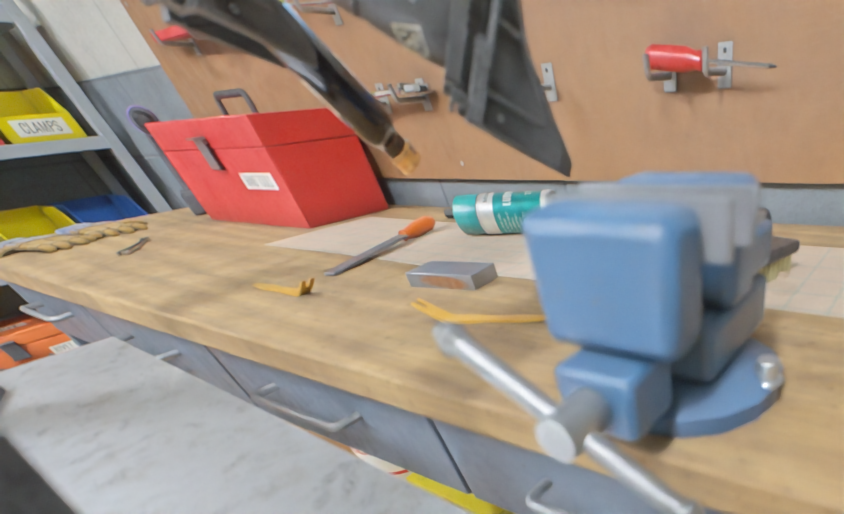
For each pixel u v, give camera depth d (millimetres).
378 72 934
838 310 478
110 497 357
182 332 635
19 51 1519
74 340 1244
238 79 1133
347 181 1038
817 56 607
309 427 725
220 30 377
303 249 857
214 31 375
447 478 590
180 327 625
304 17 931
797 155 690
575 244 223
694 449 317
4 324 1576
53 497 169
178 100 1317
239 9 340
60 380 532
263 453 389
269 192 987
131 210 1711
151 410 461
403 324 533
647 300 224
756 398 328
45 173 1630
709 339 294
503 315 523
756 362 334
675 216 207
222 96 997
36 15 1369
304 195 976
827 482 283
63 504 172
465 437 486
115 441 420
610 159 827
